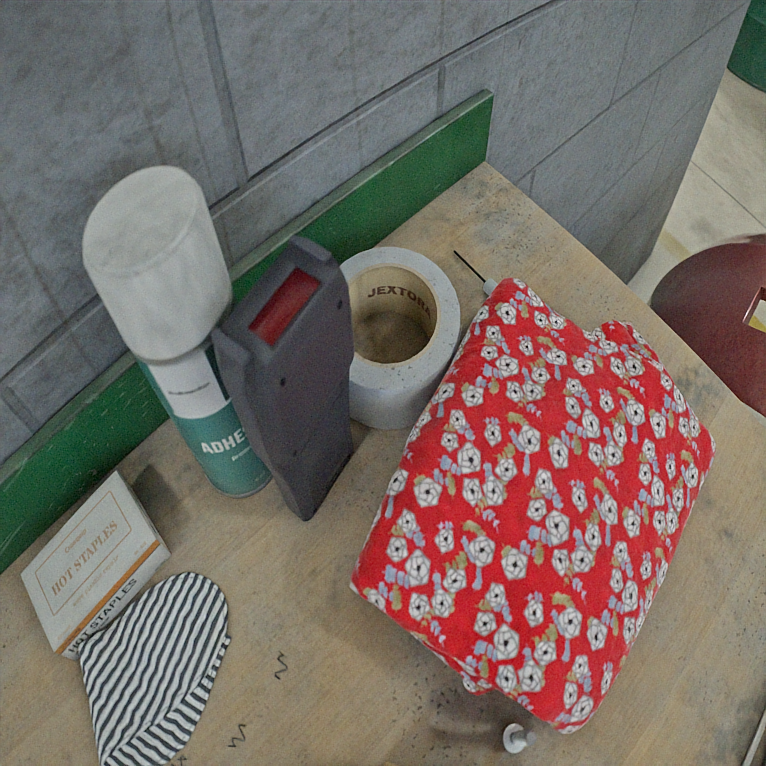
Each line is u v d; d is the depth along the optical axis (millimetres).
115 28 225
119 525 332
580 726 281
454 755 295
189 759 293
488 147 548
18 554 347
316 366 255
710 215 1780
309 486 334
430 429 328
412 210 488
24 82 205
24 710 299
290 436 260
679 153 1220
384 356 425
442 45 406
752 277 742
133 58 242
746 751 279
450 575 292
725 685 300
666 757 284
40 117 221
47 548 324
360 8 329
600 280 459
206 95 288
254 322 231
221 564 351
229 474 344
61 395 325
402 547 292
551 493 303
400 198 464
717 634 317
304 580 346
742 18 1018
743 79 2261
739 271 768
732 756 278
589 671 278
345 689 315
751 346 677
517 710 306
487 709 307
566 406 327
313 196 404
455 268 466
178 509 369
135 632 323
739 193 1847
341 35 332
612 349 356
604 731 296
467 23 410
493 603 287
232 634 330
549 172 698
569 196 804
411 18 365
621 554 299
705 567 339
